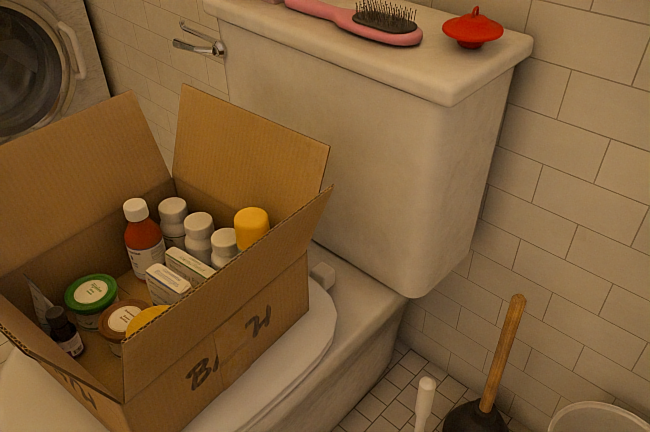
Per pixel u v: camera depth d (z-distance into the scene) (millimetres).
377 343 1103
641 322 871
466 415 1110
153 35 1457
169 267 853
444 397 1234
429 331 1252
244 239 737
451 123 702
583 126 783
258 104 932
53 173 759
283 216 767
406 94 703
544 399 1103
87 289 798
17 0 1422
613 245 839
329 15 787
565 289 939
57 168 762
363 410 1210
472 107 723
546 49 767
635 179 769
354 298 923
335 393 1065
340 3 851
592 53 729
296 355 782
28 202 741
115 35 1599
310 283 886
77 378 518
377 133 772
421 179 759
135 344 495
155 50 1487
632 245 819
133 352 504
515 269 992
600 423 968
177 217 858
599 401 1008
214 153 823
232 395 733
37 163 743
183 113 844
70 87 1616
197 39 1328
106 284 805
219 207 847
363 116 775
